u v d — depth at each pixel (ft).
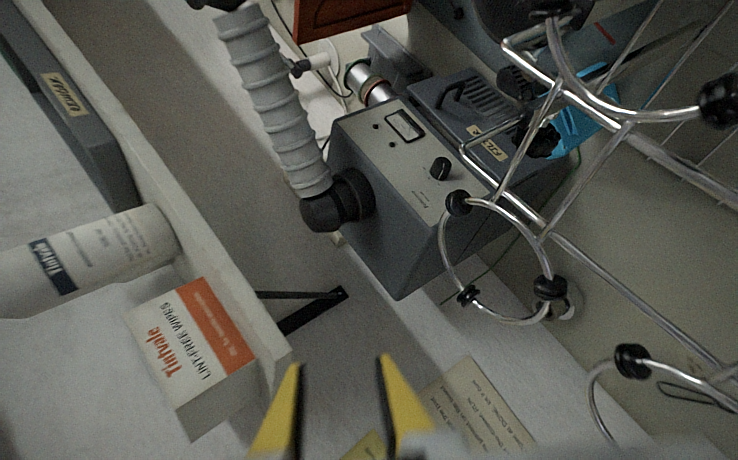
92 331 2.042
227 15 1.328
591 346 2.328
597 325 2.241
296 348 2.170
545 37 0.981
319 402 2.061
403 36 2.427
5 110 2.567
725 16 1.439
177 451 1.864
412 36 2.377
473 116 1.885
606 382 2.362
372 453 1.987
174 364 1.479
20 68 2.365
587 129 1.583
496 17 1.018
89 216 2.330
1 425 1.823
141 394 1.945
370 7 2.113
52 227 2.263
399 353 2.266
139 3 3.266
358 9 2.073
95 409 1.892
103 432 1.857
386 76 2.616
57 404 1.882
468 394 2.221
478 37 2.063
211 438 1.907
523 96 1.908
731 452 2.036
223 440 1.911
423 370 2.246
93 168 2.310
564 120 1.504
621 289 0.789
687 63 1.540
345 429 2.024
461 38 2.136
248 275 2.325
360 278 2.453
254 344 1.482
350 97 3.036
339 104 3.188
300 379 0.435
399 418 0.365
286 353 1.355
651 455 0.276
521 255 2.418
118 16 3.149
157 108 2.802
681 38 1.340
